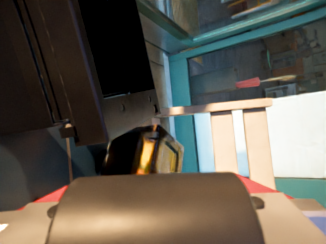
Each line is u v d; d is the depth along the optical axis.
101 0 0.158
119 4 0.166
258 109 0.634
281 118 1.572
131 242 0.053
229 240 0.053
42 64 0.103
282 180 1.514
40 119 0.108
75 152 0.203
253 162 0.626
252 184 0.132
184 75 1.860
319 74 12.145
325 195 1.406
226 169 0.633
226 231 0.054
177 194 0.060
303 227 0.072
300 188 1.466
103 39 0.171
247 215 0.056
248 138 0.632
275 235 0.069
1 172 0.155
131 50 0.171
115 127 0.111
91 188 0.063
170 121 1.855
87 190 0.062
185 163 1.860
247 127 0.634
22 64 0.104
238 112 1.712
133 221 0.055
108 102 0.109
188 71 1.867
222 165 0.635
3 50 0.107
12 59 0.106
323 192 1.410
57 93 0.106
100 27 0.170
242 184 0.063
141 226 0.054
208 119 1.827
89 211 0.057
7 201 0.156
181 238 0.053
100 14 0.168
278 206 0.082
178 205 0.057
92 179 0.068
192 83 2.003
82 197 0.060
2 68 0.110
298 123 1.524
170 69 1.925
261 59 6.945
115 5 0.167
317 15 1.424
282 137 1.570
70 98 0.104
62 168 0.191
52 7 0.097
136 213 0.056
